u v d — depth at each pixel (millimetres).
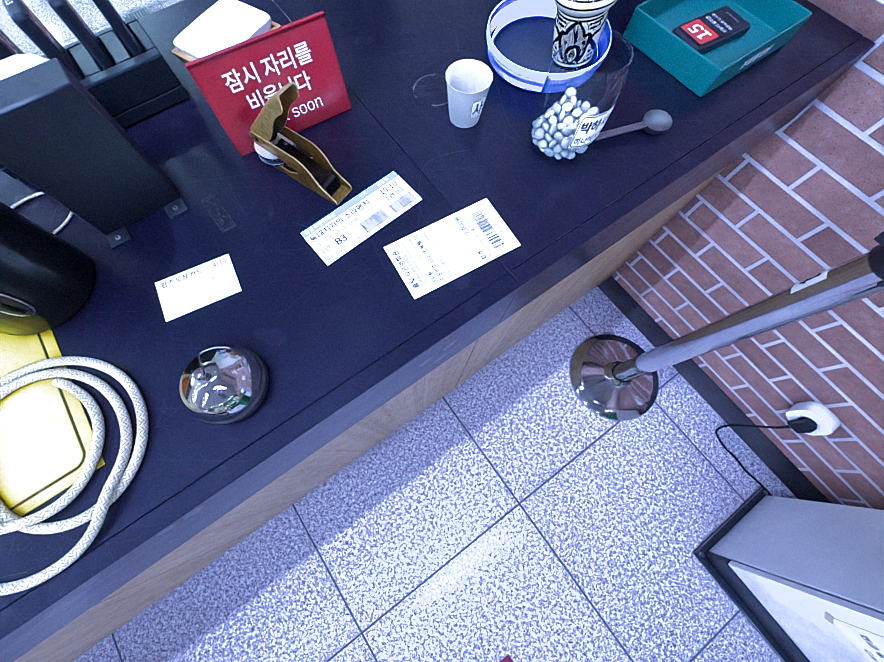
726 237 902
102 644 1055
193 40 501
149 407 381
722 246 923
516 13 560
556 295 848
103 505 335
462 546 1133
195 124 504
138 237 446
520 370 1310
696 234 962
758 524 1077
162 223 453
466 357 784
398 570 1112
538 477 1196
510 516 1159
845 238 713
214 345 402
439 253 437
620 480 1192
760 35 553
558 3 458
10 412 379
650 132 487
